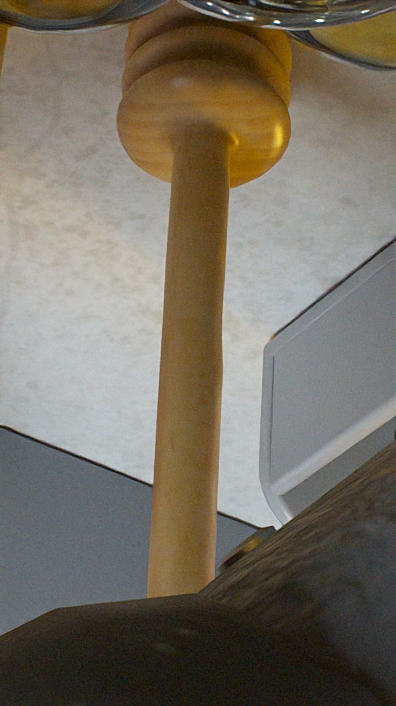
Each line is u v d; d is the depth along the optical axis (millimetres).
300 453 280
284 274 292
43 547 319
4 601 309
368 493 57
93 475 332
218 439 205
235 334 305
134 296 298
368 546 54
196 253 218
